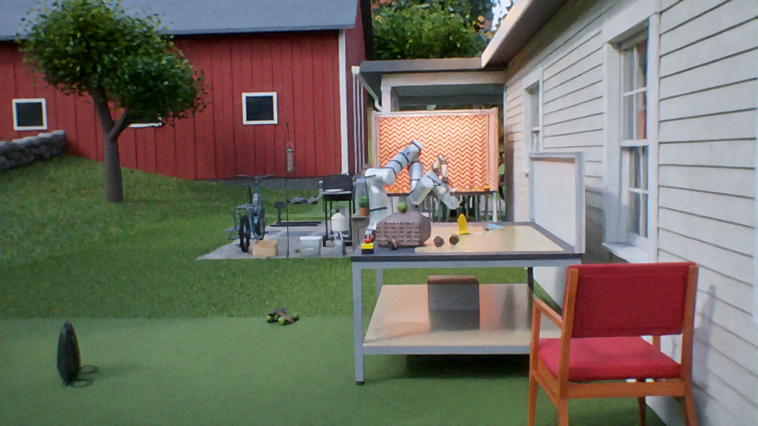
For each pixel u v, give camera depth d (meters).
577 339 3.281
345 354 4.811
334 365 4.564
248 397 3.992
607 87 4.336
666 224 3.377
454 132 9.688
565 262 4.025
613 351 3.076
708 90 2.875
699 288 2.982
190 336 5.392
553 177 4.925
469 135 9.685
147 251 10.405
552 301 6.356
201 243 11.116
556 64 6.056
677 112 3.207
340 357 4.742
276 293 7.015
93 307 6.540
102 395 4.081
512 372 4.338
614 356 3.006
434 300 4.985
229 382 4.266
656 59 3.436
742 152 2.571
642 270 2.789
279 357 4.774
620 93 4.318
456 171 9.727
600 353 3.051
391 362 4.602
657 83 3.445
